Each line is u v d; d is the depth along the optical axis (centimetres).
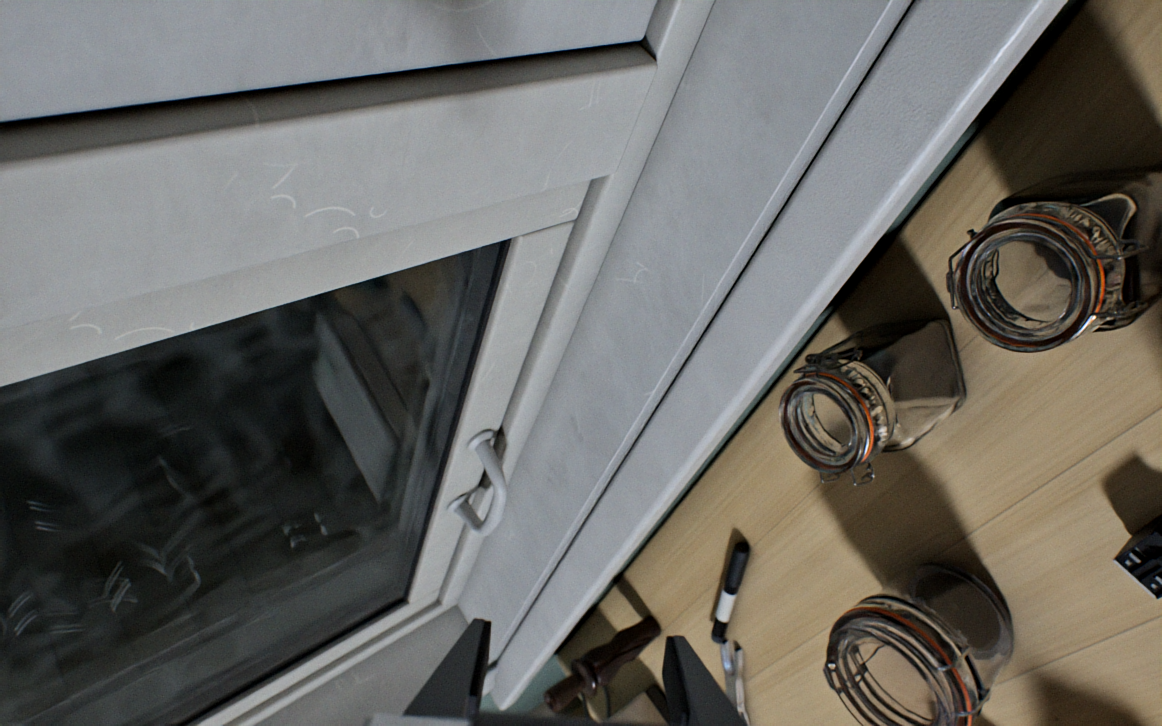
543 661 74.6
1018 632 50.7
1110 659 46.4
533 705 160.2
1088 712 48.6
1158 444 40.5
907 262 48.5
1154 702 45.1
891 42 27.7
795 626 68.2
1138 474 41.8
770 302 36.1
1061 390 43.6
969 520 50.9
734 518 70.1
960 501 51.0
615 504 52.8
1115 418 41.8
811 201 32.5
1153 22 35.1
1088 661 47.5
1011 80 40.3
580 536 58.4
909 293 49.1
